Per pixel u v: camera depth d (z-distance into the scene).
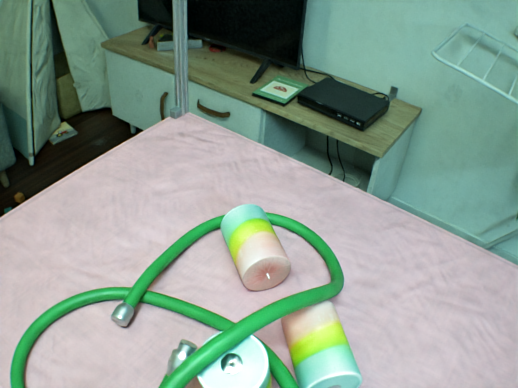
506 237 1.602
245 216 0.608
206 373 0.395
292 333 0.491
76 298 0.544
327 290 0.499
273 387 0.489
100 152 2.203
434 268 0.641
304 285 0.608
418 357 0.524
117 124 2.411
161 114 1.941
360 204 0.744
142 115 2.096
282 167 0.811
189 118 0.924
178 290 0.589
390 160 1.595
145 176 0.770
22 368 0.463
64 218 0.678
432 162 1.765
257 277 0.574
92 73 2.336
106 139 2.294
